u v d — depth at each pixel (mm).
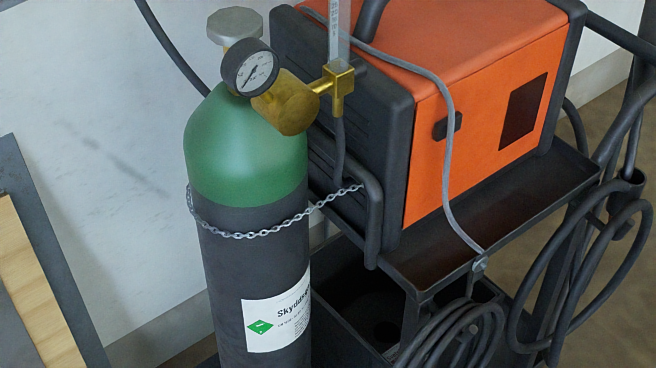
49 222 1171
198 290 1575
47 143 1128
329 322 1367
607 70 2238
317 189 1055
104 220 1292
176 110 1253
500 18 939
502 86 939
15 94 1047
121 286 1416
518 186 1090
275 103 727
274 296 980
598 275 1825
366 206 964
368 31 888
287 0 1269
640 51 1118
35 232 1164
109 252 1344
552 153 1138
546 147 1115
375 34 913
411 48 894
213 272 968
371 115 860
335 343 1391
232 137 812
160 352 1623
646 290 1794
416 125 866
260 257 918
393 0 965
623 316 1743
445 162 915
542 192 1082
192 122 848
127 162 1250
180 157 1321
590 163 1101
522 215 1051
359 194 962
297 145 846
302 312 1052
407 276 976
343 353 1384
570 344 1690
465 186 1030
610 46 2150
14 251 1141
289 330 1048
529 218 1047
